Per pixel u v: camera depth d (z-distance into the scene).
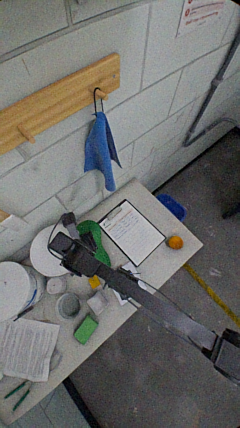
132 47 0.383
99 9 0.285
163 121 0.738
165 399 1.153
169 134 0.883
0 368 0.668
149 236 0.873
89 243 0.596
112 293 0.786
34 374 0.673
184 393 1.163
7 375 0.682
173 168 1.478
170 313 0.355
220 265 1.463
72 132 0.455
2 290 0.614
